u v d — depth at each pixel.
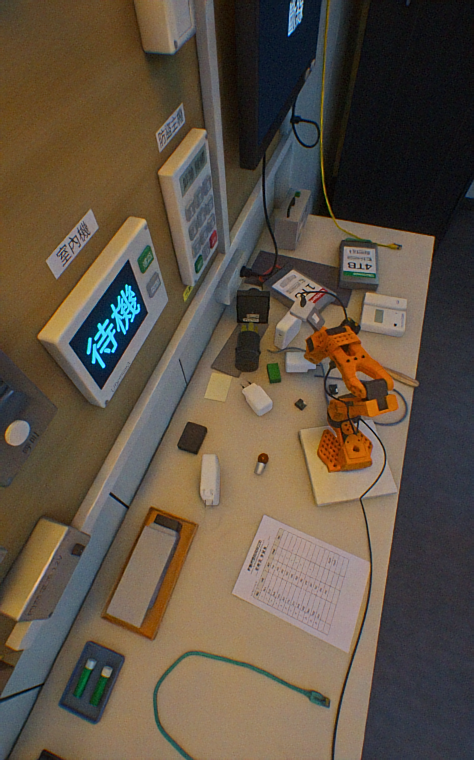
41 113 0.293
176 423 0.829
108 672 0.594
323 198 2.394
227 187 0.706
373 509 0.719
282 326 0.850
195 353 0.882
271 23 0.533
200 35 0.464
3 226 0.289
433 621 1.310
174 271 0.592
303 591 0.654
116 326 0.433
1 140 0.269
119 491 0.690
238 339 0.879
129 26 0.357
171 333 0.647
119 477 0.674
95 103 0.343
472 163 1.616
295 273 1.004
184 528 0.713
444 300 2.045
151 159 0.450
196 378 0.885
